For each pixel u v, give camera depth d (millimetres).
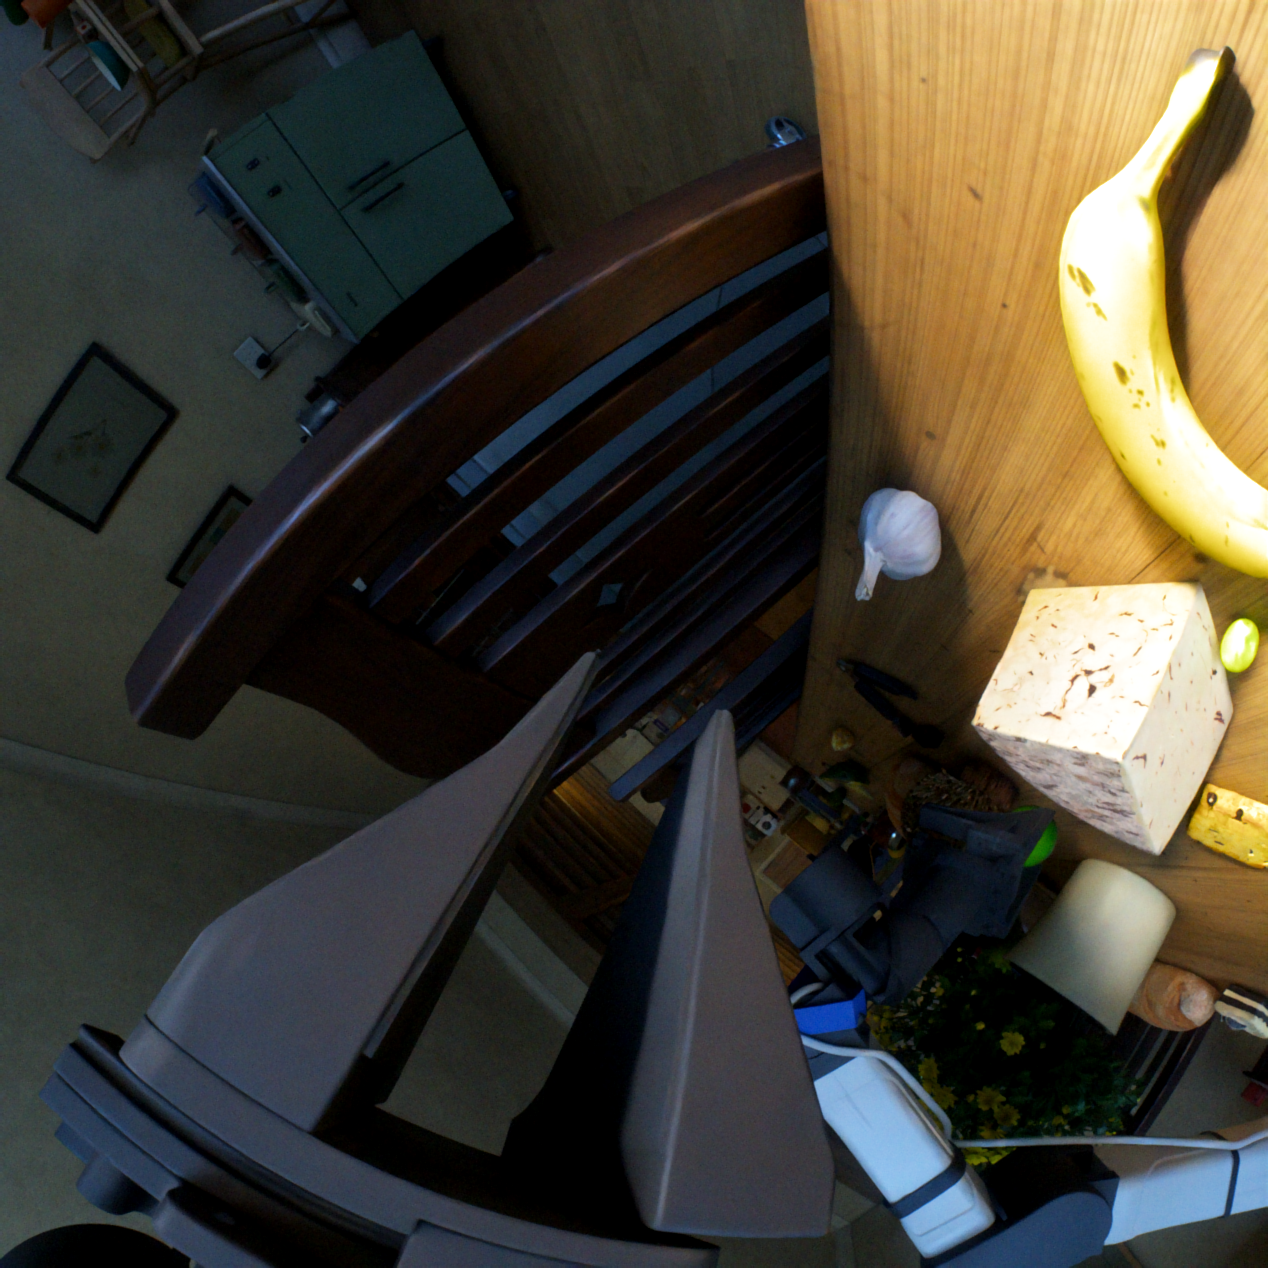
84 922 963
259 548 140
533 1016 2703
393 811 53
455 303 1504
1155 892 321
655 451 257
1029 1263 89
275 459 1631
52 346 733
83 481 1033
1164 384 89
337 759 2826
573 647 345
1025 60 55
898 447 252
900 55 78
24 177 378
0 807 901
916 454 246
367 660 217
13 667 1019
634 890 86
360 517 158
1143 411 98
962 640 354
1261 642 119
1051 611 221
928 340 179
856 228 155
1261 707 132
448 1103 1599
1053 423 159
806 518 454
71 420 901
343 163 813
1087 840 405
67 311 716
